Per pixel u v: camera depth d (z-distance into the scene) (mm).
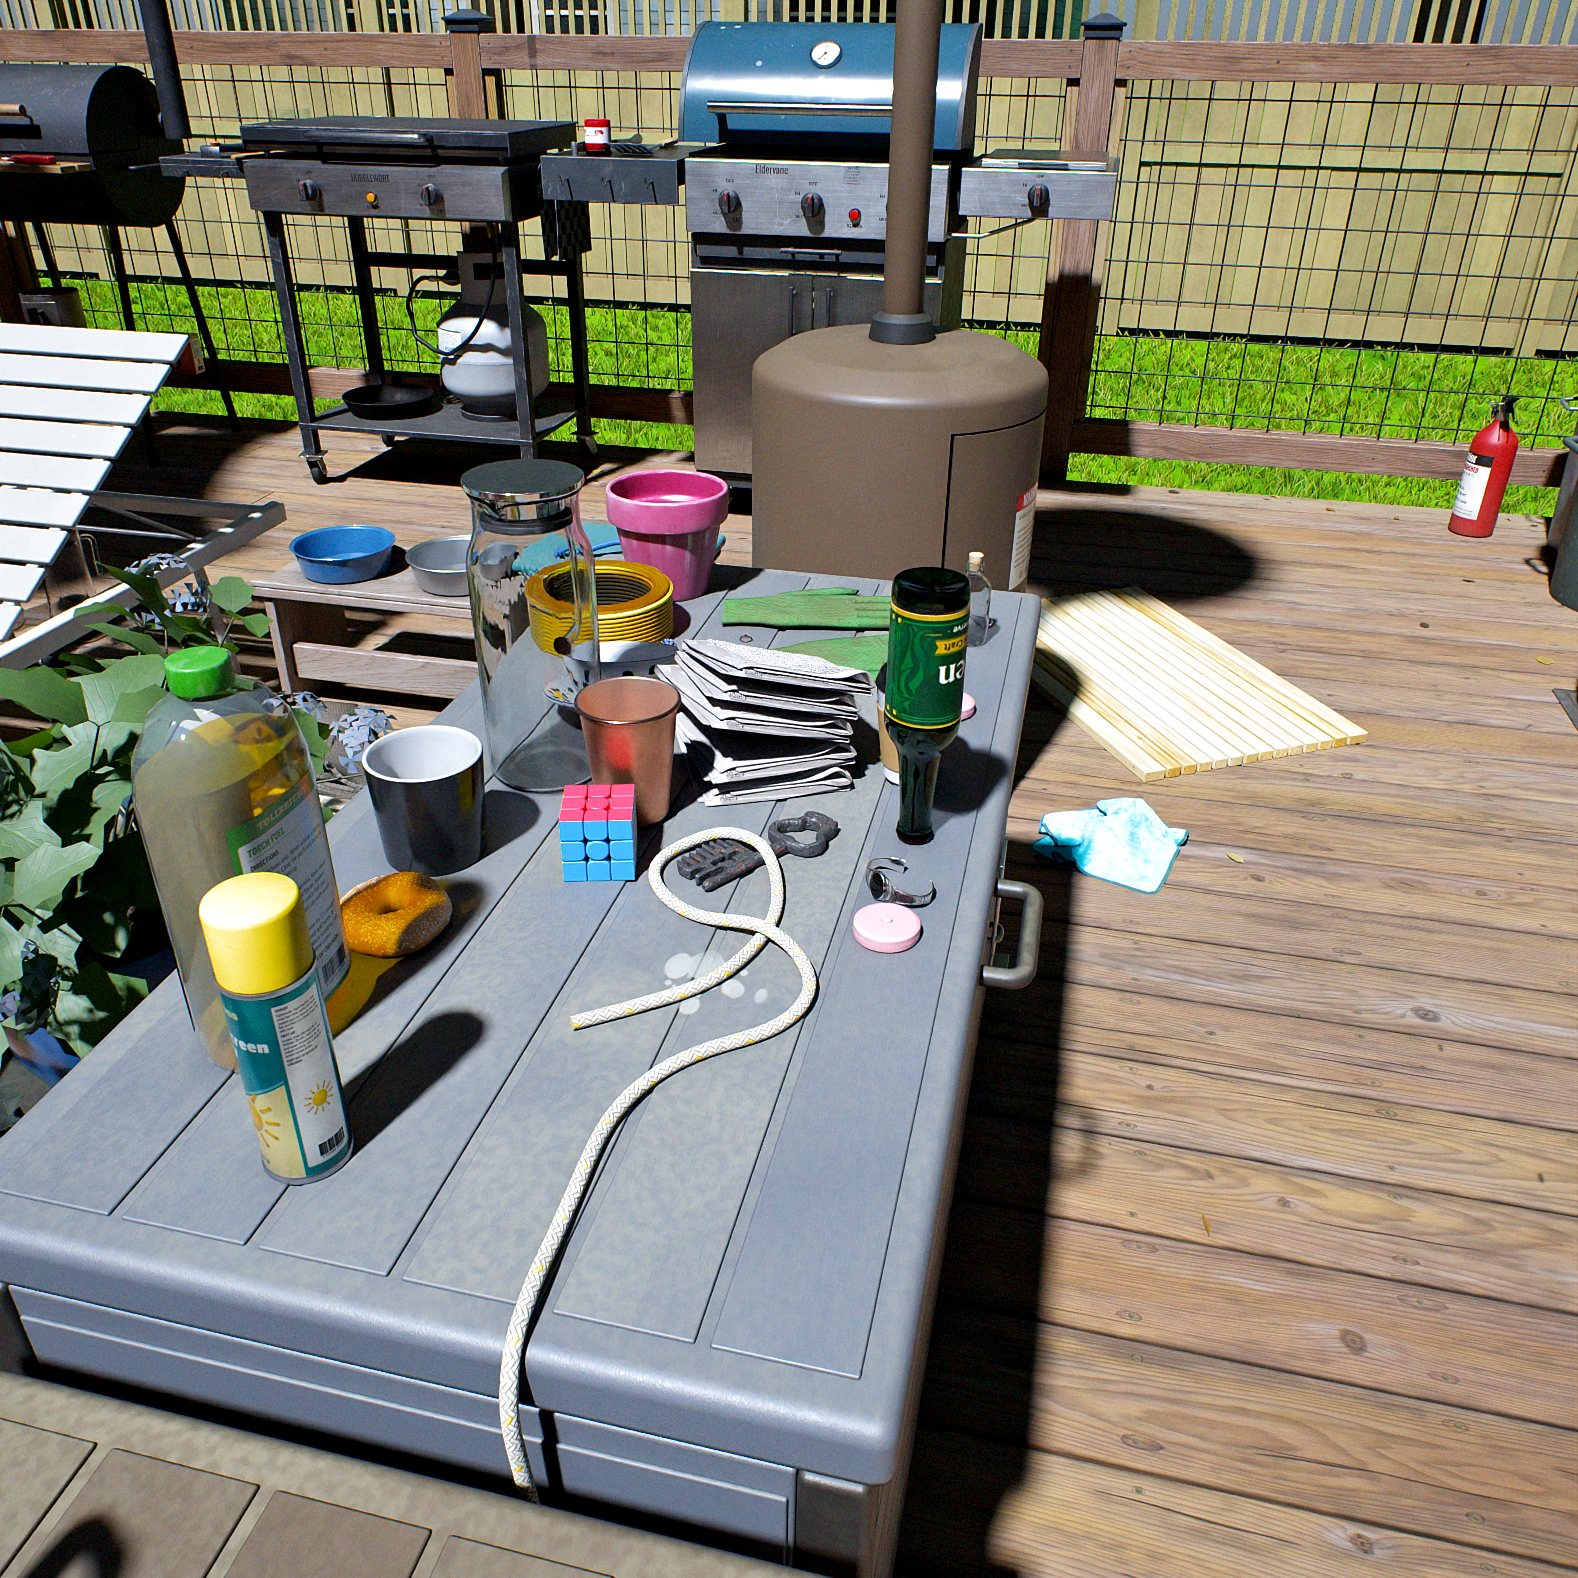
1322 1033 1758
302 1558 571
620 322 8009
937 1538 1162
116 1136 787
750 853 1047
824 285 3204
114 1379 785
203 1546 575
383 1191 752
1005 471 1880
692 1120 803
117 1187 753
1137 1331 1350
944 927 979
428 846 1014
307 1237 723
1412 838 2190
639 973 928
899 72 1760
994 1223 1471
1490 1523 1178
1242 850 2153
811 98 3032
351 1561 570
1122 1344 1336
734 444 3456
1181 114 7358
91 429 2234
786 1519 692
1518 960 1902
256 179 3364
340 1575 565
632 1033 872
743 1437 650
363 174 3292
